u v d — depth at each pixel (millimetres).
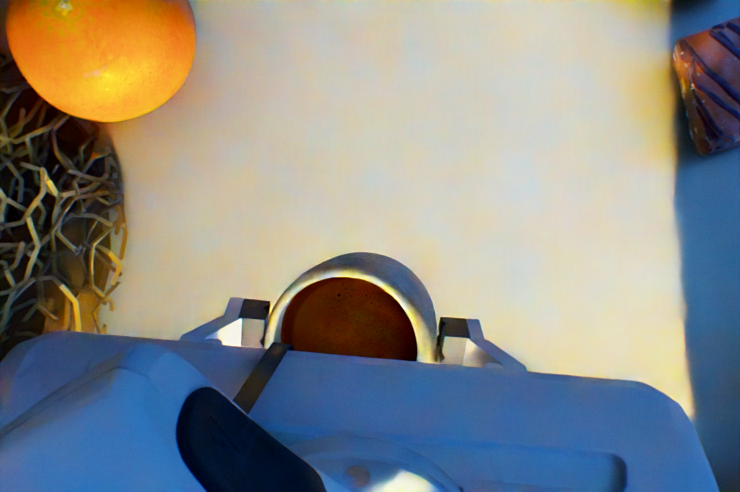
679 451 213
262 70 387
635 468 205
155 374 116
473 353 272
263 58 387
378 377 230
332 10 384
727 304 372
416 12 382
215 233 389
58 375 214
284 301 270
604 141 376
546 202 378
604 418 224
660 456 211
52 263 371
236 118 388
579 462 209
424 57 381
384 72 383
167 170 391
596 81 376
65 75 319
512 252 379
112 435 107
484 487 192
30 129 384
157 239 391
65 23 311
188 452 110
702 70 345
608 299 376
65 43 313
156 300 391
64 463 109
